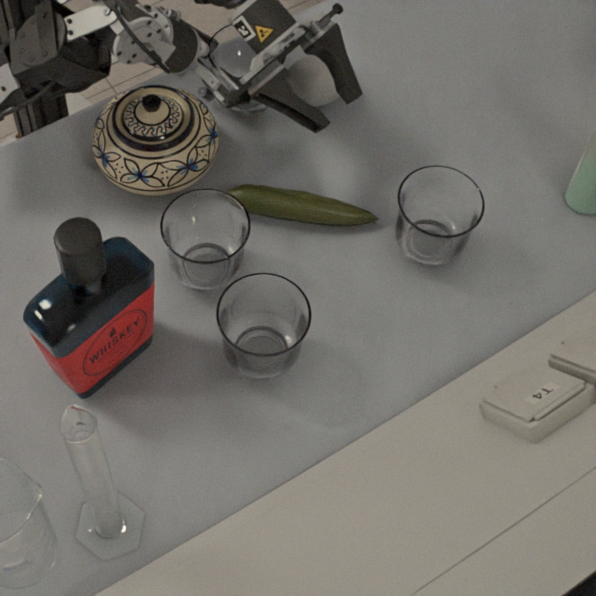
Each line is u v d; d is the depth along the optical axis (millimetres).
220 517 996
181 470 1022
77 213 1188
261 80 1067
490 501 857
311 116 1079
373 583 817
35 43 1042
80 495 1007
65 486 1012
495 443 933
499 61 1318
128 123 1154
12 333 1104
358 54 1323
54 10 1060
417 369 1081
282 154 1234
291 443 1037
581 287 1135
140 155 1142
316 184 1210
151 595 915
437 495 894
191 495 1008
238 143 1243
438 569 803
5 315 1116
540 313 1117
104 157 1159
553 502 825
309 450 1033
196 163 1156
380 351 1093
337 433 1043
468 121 1263
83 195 1202
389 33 1343
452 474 914
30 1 1298
